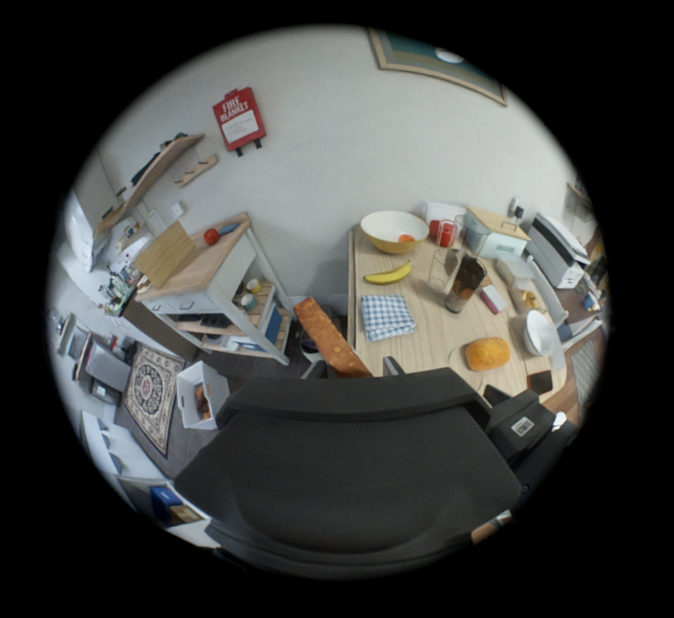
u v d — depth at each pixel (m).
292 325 1.376
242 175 0.542
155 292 0.561
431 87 0.154
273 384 0.065
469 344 0.324
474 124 0.211
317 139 0.429
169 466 0.606
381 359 0.361
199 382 1.048
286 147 0.456
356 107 0.307
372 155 0.463
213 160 0.447
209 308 0.633
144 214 0.593
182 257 0.654
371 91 0.240
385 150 0.437
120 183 0.319
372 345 0.385
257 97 0.255
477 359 0.268
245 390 0.059
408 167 0.473
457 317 0.374
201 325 0.884
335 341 0.121
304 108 0.320
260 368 1.189
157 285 0.554
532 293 0.313
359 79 0.201
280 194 0.630
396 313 0.401
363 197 0.618
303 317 0.132
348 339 0.431
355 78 0.199
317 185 0.593
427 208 0.524
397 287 0.472
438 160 0.411
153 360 1.402
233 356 1.289
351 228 0.751
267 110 0.313
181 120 0.229
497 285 0.395
